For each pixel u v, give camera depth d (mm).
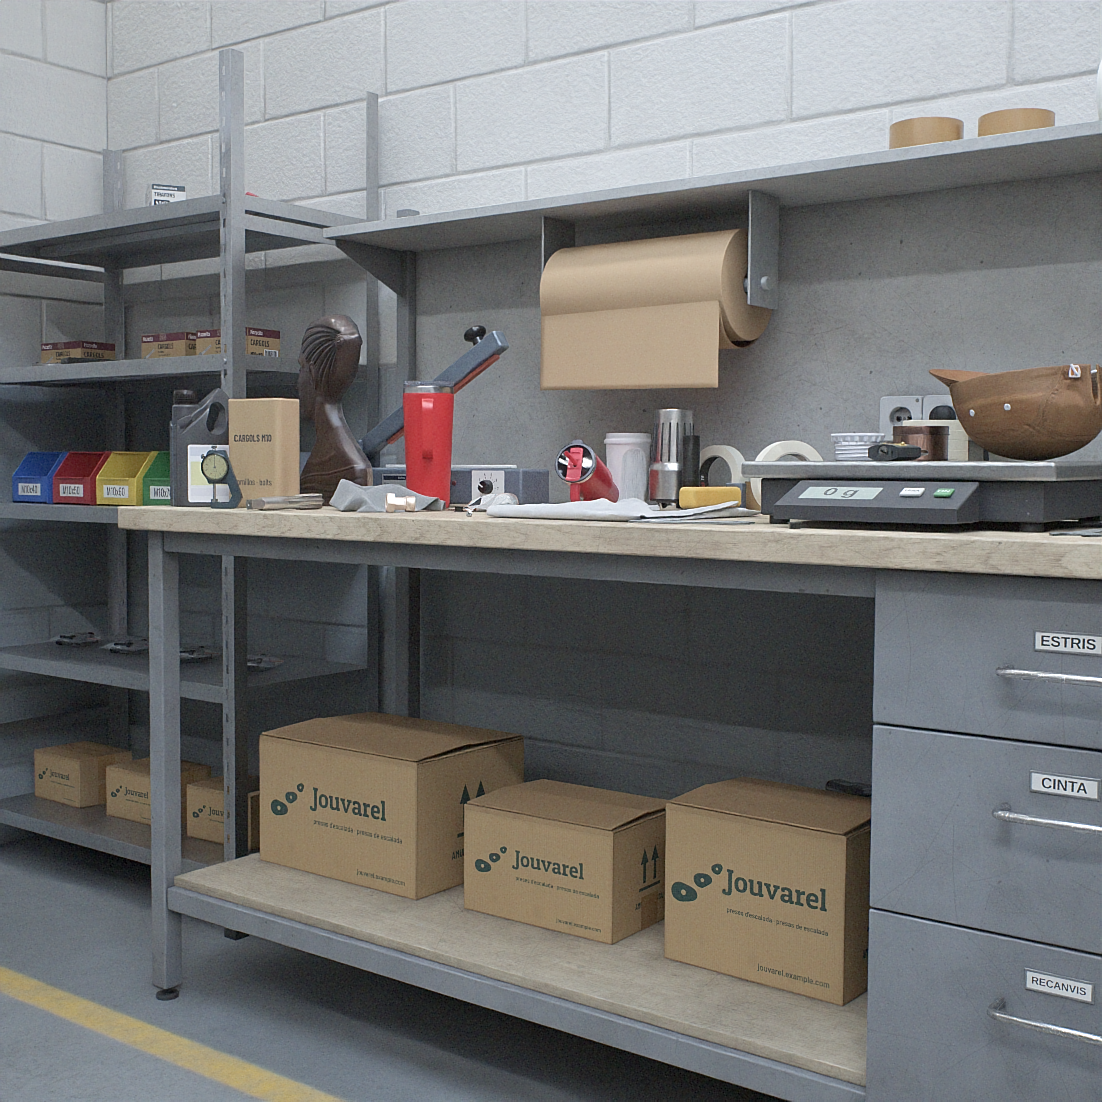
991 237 2260
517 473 2441
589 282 2464
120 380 3357
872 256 2384
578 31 2776
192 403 2467
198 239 3347
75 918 2980
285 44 3282
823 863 1938
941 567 1564
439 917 2300
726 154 2587
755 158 2551
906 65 2372
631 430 2696
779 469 1836
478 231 2745
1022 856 1557
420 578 3093
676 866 2094
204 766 3296
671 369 2378
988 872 1582
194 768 3273
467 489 2511
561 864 2221
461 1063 2268
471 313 2926
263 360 2850
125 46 3643
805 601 2528
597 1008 1959
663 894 2292
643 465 2534
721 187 2300
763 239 2353
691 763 2691
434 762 2411
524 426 2853
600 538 1844
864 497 1712
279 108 3303
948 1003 1617
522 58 2864
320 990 2580
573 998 1984
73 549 3673
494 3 2901
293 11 3261
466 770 2480
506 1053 2308
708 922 2062
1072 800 1522
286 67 3283
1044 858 1543
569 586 2846
